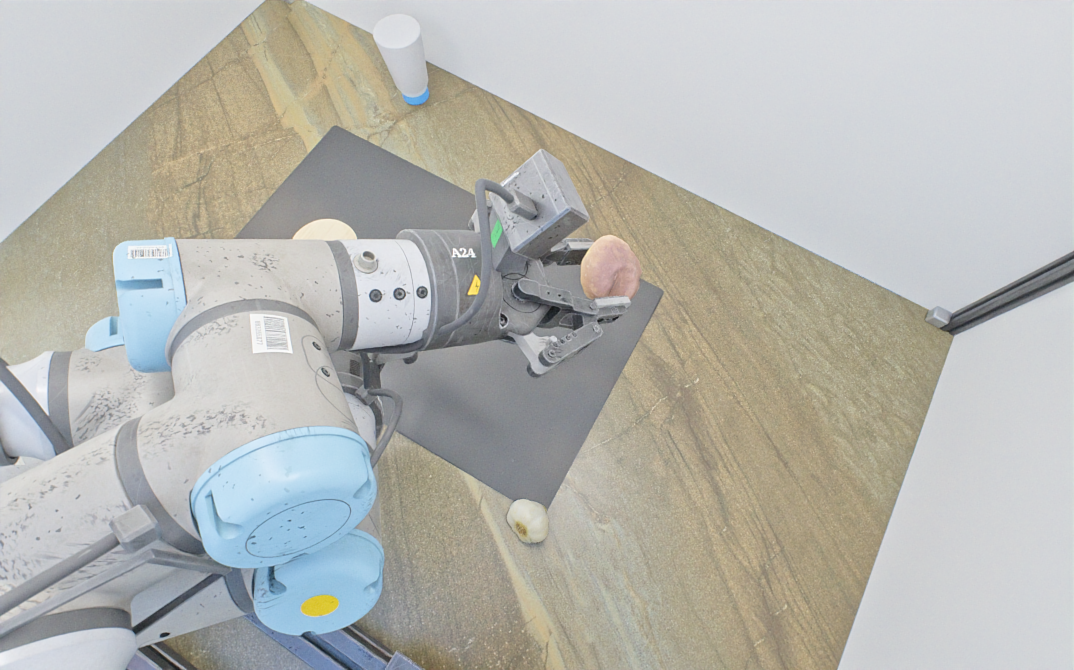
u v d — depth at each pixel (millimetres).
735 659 551
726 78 566
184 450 191
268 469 182
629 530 591
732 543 589
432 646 549
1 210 675
